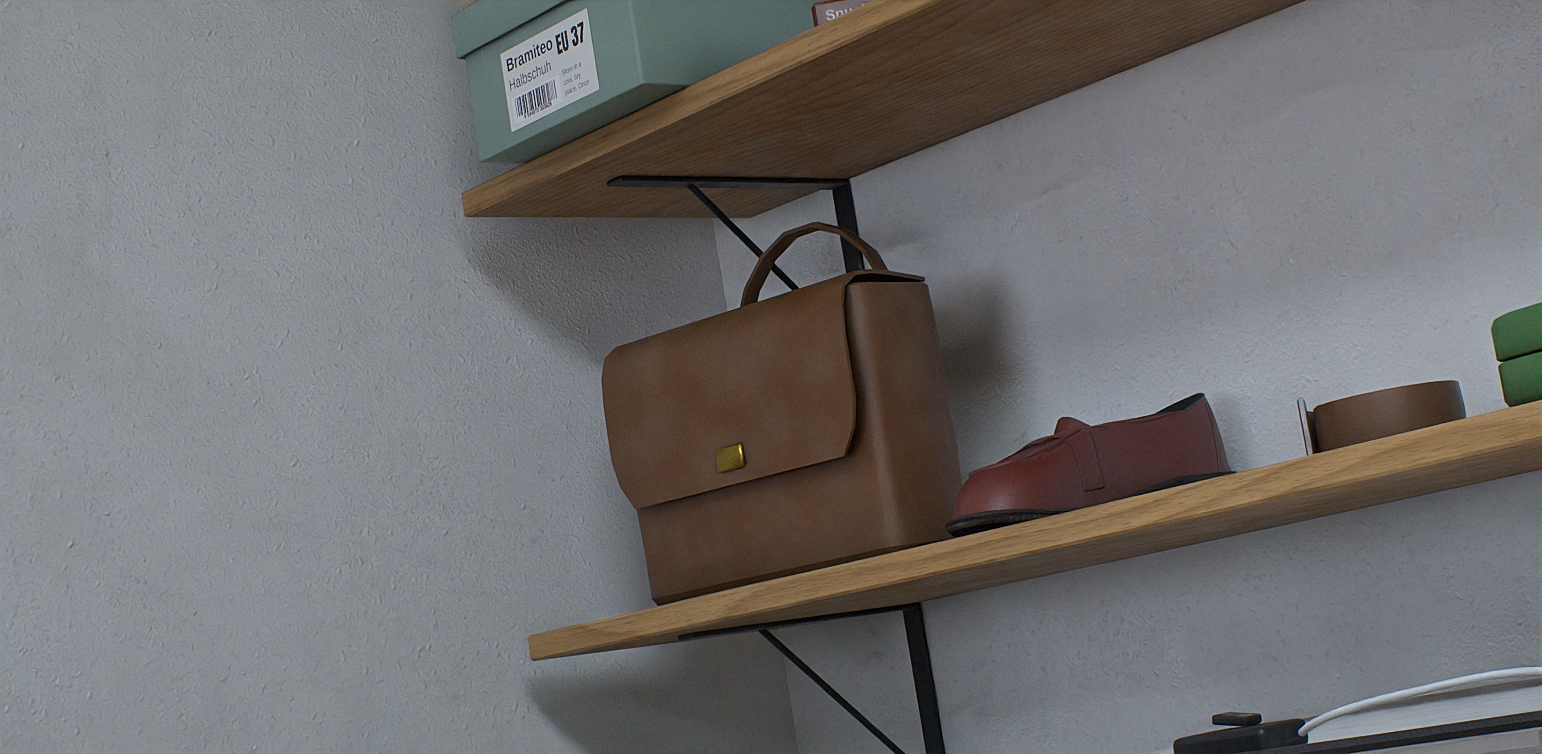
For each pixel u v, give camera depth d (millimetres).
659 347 1953
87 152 1875
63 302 1839
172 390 1883
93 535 1818
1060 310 1956
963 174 2027
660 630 1857
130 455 1850
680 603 1839
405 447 2007
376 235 2028
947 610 2060
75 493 1815
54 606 1787
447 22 2115
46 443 1808
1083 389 1941
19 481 1789
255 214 1959
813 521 1857
